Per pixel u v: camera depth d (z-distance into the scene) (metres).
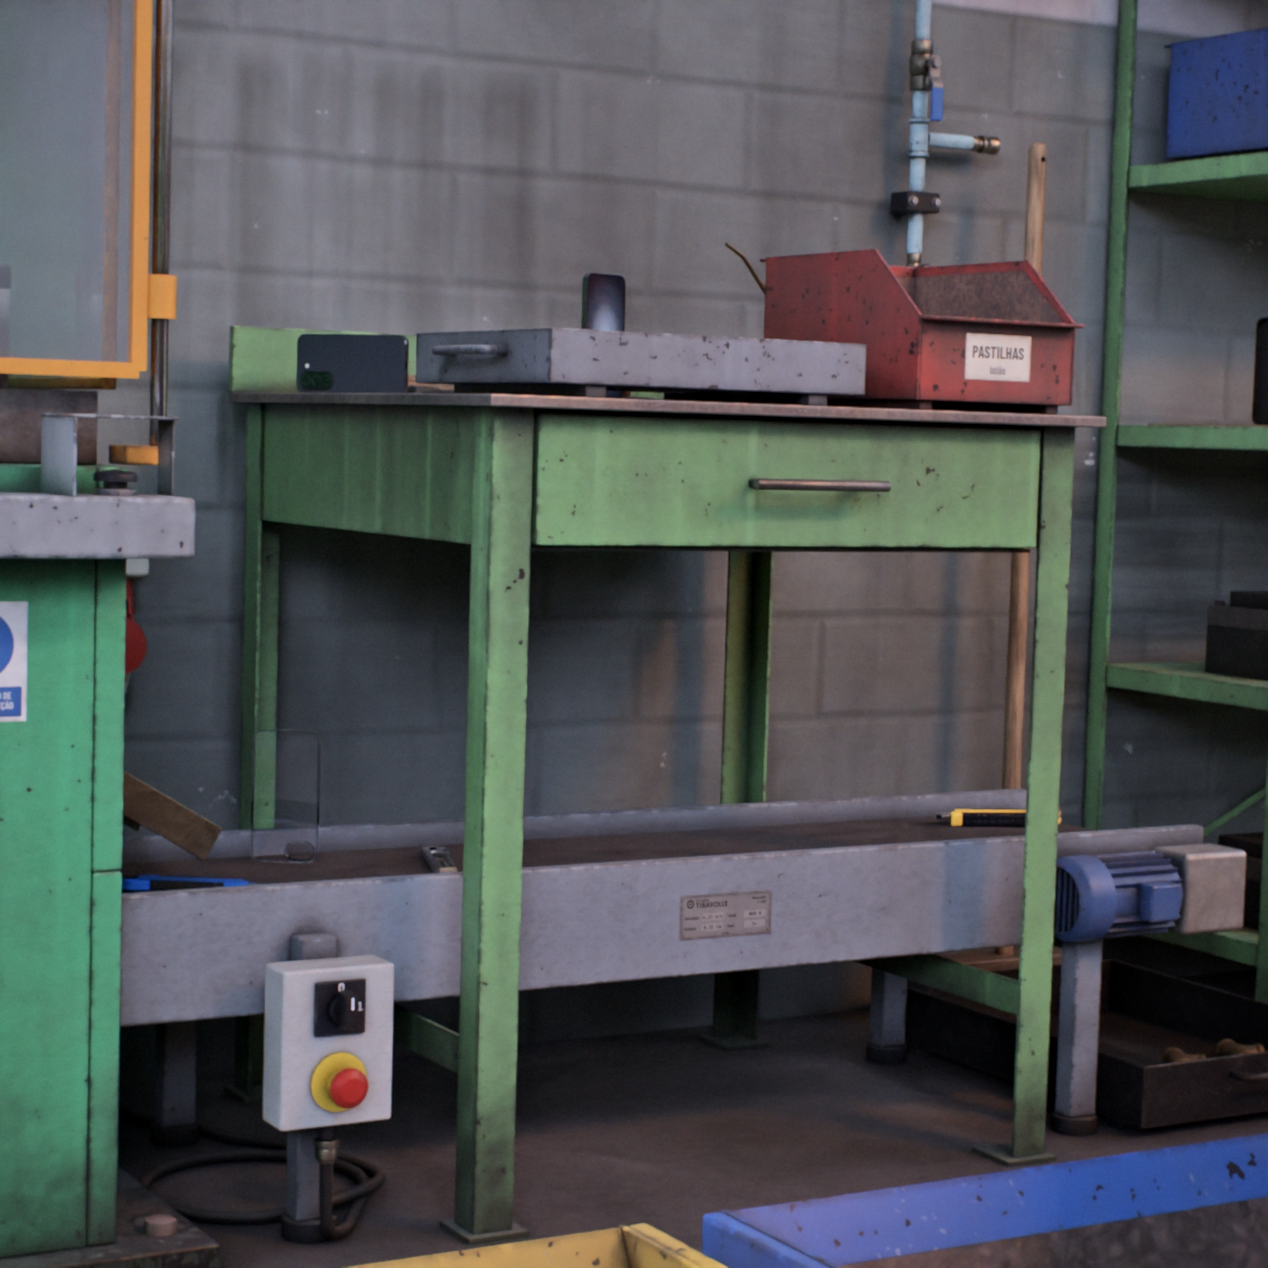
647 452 2.700
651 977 2.877
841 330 3.006
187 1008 2.607
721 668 3.647
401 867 2.942
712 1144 3.069
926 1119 3.212
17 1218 2.454
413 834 3.095
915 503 2.876
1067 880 3.097
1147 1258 1.378
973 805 3.510
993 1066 3.389
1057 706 3.003
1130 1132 3.180
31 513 2.302
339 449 2.952
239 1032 3.227
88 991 2.470
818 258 3.044
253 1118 3.123
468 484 2.674
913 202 3.658
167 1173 2.873
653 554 3.576
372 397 2.814
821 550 2.840
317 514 3.009
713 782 3.656
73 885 2.454
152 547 2.360
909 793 3.828
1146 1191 1.399
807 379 2.824
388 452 2.840
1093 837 3.177
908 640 3.804
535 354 2.693
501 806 2.652
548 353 2.669
